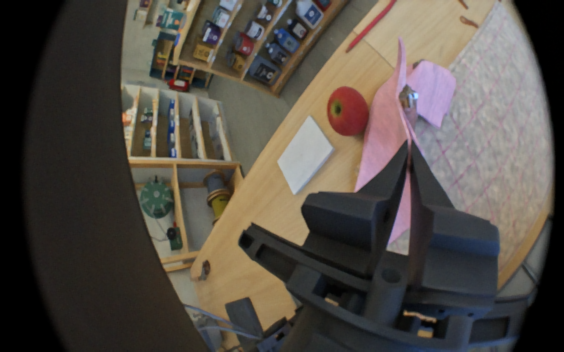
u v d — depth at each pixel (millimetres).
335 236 62
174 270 1270
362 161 246
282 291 400
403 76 118
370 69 250
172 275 1268
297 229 367
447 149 167
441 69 149
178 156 1563
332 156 310
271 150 423
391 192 64
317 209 58
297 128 366
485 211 116
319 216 60
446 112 162
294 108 371
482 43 84
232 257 574
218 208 1746
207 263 743
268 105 1776
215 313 775
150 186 1271
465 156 145
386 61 230
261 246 90
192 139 2099
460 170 152
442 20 137
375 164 234
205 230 1783
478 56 100
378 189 68
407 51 199
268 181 431
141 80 1995
